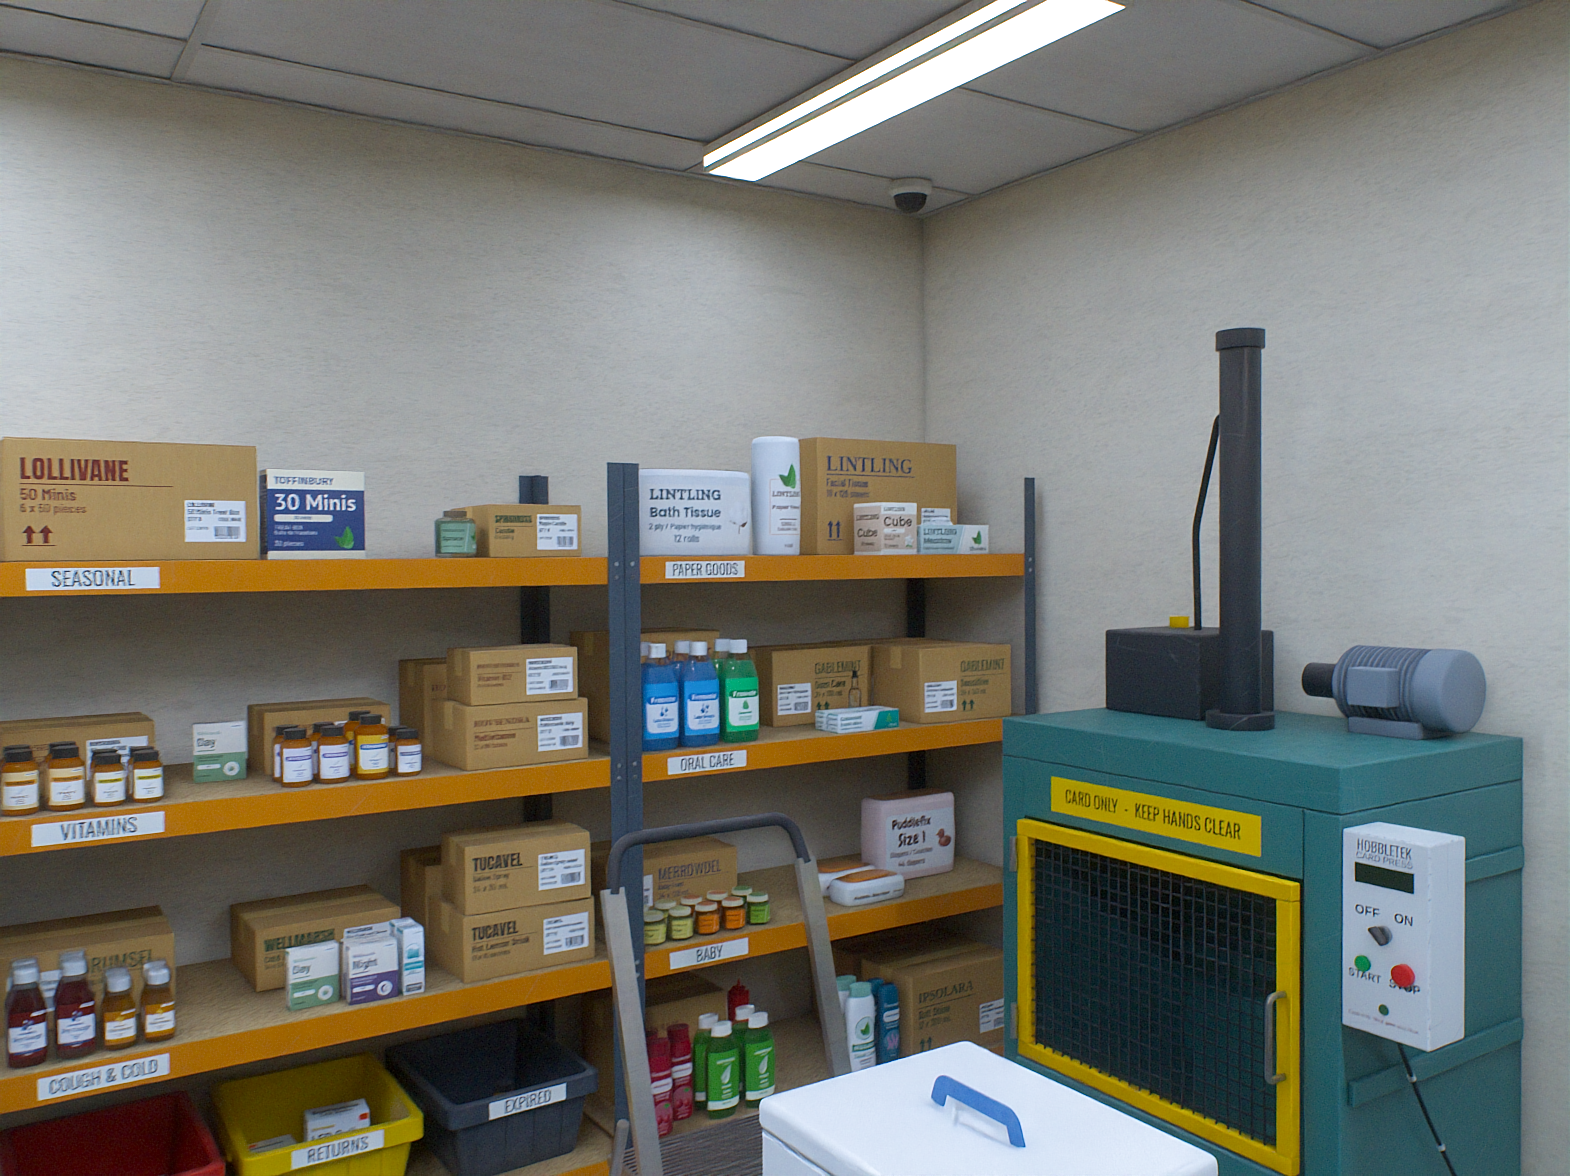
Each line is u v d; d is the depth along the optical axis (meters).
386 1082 2.742
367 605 2.953
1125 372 3.193
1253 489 2.521
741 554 2.965
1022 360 3.494
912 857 3.408
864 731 3.137
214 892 2.784
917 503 3.449
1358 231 2.664
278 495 2.392
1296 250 2.786
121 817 2.234
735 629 3.495
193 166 2.738
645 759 2.792
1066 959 2.776
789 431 3.582
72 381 2.621
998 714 3.386
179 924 2.747
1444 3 2.377
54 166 2.597
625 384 3.303
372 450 2.954
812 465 3.279
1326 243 2.725
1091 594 3.302
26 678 2.585
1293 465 2.803
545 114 2.915
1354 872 2.071
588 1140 2.851
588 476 3.250
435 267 3.028
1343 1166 2.108
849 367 3.691
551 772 2.672
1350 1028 2.113
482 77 2.702
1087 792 2.548
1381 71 2.614
